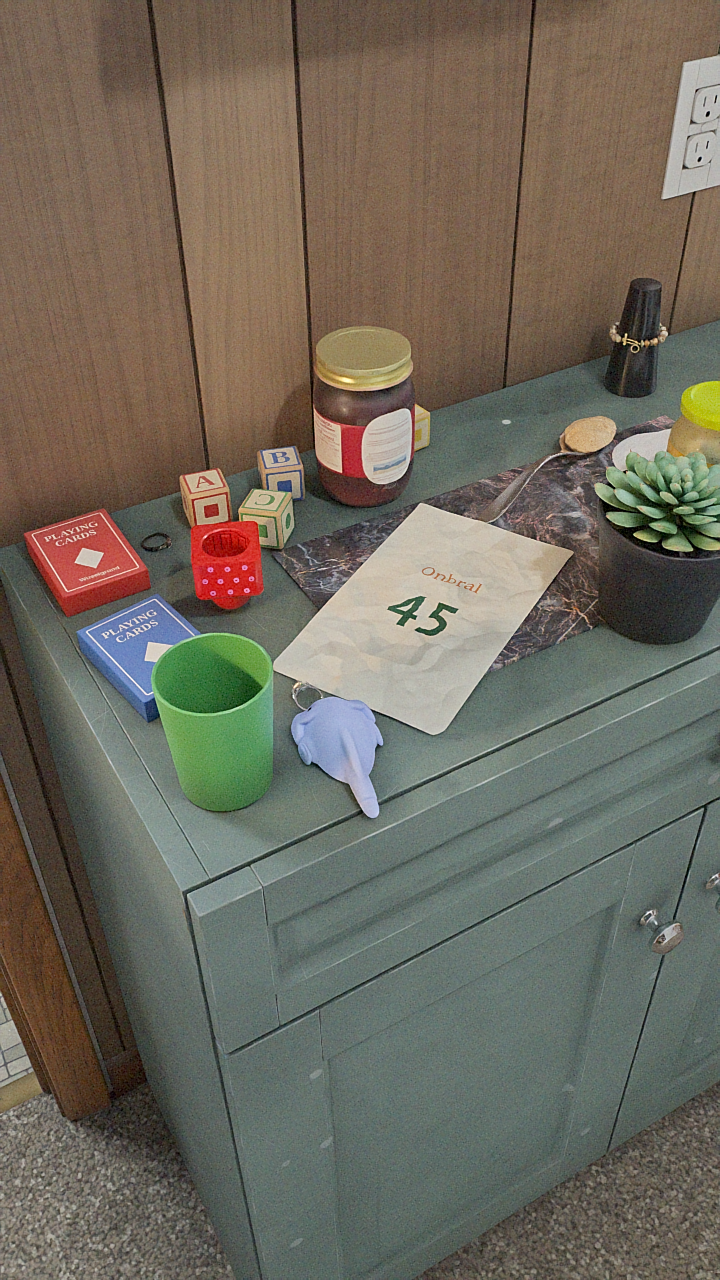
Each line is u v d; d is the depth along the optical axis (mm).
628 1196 1332
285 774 706
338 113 824
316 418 880
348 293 918
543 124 919
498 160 918
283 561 865
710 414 806
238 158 805
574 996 991
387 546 874
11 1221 1322
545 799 766
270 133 807
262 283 873
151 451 910
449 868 744
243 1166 857
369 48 808
